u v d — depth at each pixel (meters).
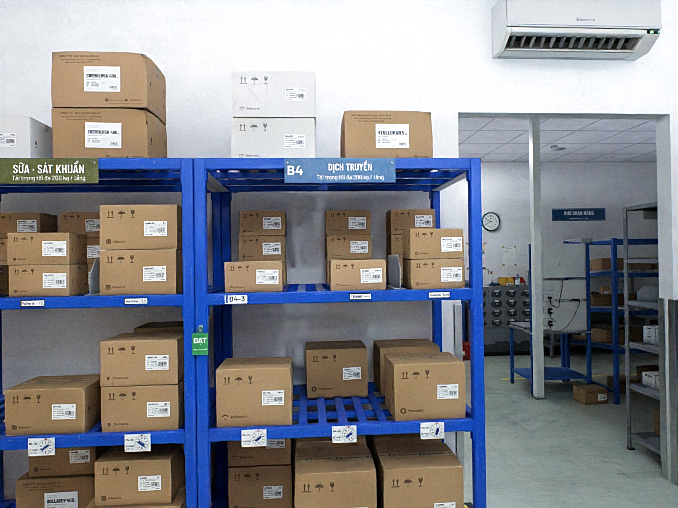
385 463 2.161
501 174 7.324
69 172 1.972
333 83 2.809
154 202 2.731
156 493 2.046
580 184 7.414
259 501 2.405
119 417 2.006
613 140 6.043
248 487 2.402
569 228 7.397
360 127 2.196
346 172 2.054
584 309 4.927
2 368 2.666
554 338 6.900
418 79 2.846
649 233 7.490
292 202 2.788
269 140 2.166
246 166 2.027
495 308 6.832
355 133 2.196
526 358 6.671
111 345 2.012
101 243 2.013
